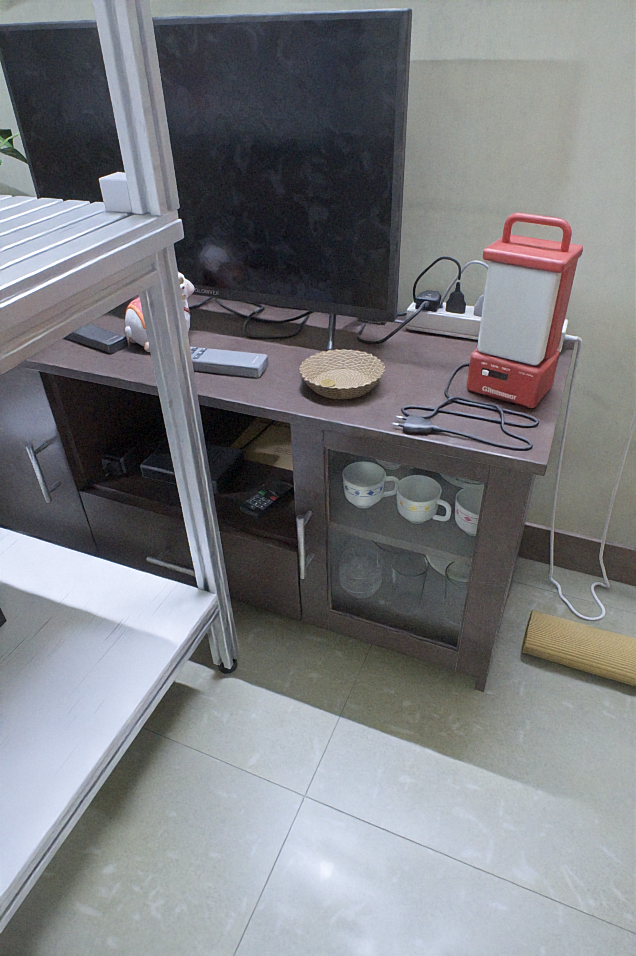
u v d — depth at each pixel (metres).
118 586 1.084
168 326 0.776
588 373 1.149
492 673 1.192
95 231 0.659
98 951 0.849
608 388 1.150
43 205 0.761
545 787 1.014
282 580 1.177
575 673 1.186
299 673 1.204
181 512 1.215
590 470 1.258
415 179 1.079
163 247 0.715
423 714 1.126
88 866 0.936
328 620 1.190
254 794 1.018
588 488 1.283
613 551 1.330
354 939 0.853
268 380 1.002
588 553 1.358
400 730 1.102
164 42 0.940
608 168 0.958
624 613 1.300
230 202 1.045
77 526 1.357
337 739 1.092
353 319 1.191
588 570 1.384
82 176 1.132
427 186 1.078
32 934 0.867
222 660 1.199
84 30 0.978
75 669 0.947
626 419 1.169
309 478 1.000
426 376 0.999
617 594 1.342
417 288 1.188
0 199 0.798
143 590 1.075
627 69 0.882
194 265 1.144
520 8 0.891
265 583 1.203
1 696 0.912
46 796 0.792
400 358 1.053
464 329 1.093
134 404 1.375
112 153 1.081
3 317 0.532
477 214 1.071
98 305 0.651
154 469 1.259
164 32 0.931
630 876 0.906
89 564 1.130
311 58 0.872
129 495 1.252
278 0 1.007
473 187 1.050
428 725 1.109
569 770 1.036
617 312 1.070
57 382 1.151
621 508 1.278
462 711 1.129
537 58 0.916
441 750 1.070
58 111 1.076
